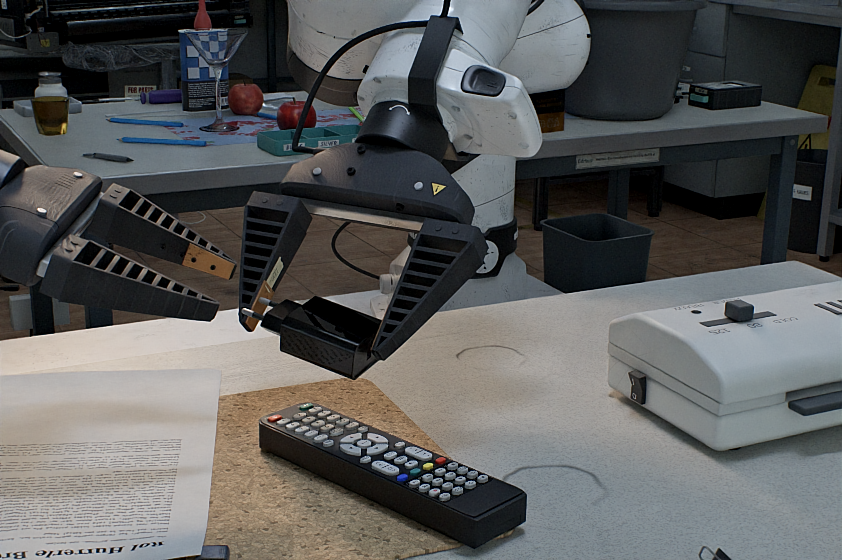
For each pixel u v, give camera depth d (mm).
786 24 4877
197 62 2576
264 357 985
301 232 871
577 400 910
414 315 789
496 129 858
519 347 1014
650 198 5057
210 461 799
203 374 943
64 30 4031
